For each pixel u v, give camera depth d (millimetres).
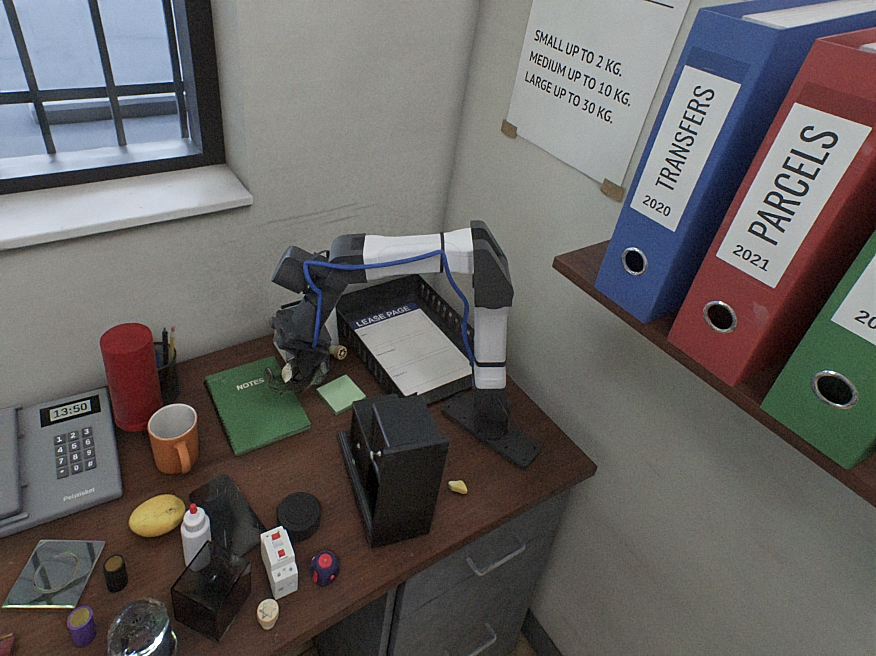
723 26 586
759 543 1039
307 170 1272
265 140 1187
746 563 1069
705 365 681
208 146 1277
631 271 730
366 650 1289
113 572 955
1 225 1061
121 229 1138
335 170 1308
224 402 1267
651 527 1223
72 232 1076
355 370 1384
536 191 1256
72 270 1134
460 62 1330
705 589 1155
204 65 1189
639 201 698
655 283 707
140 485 1124
